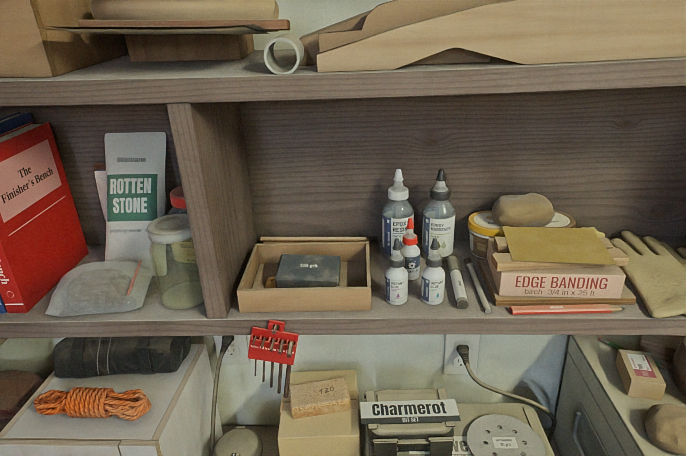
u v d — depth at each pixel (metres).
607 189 0.899
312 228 0.957
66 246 0.895
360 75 0.594
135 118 0.878
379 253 0.920
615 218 0.922
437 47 0.586
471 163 0.888
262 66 0.663
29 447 0.835
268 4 0.660
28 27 0.607
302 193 0.926
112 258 0.875
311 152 0.891
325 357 1.099
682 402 0.843
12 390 1.030
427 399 0.919
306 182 0.916
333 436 0.904
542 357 1.073
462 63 0.620
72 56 0.673
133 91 0.613
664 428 0.758
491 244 0.826
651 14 0.563
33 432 0.854
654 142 0.860
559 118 0.848
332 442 0.910
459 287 0.779
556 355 1.069
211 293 0.739
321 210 0.939
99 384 0.947
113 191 0.869
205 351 1.034
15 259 0.770
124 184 0.866
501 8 0.566
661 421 0.765
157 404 0.895
